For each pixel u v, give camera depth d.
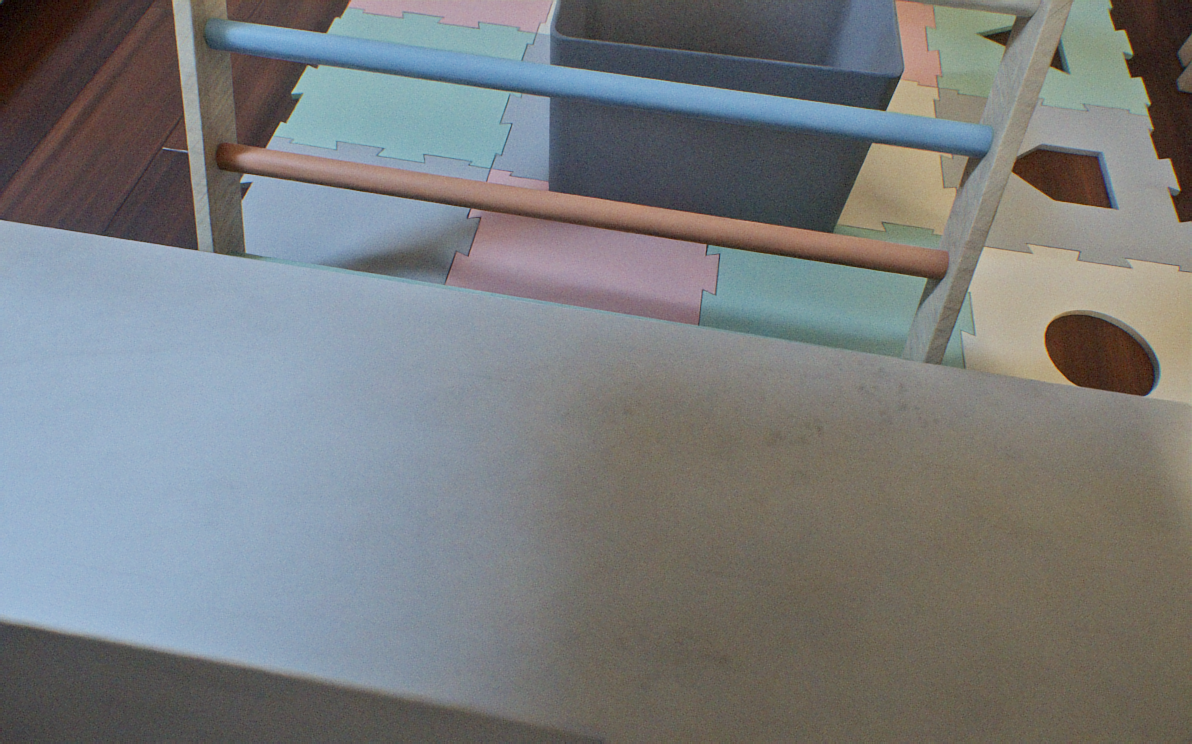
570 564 0.519
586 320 0.629
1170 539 0.542
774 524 0.539
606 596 0.508
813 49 1.085
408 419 0.574
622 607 0.504
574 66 0.820
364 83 1.119
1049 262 0.973
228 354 0.600
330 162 0.780
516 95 1.115
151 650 0.269
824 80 0.793
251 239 0.953
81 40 1.168
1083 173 1.078
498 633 0.493
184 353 0.600
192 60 0.730
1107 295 0.947
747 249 0.759
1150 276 0.965
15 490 0.535
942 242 0.761
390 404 0.581
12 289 0.628
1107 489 0.561
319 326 0.617
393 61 0.723
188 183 1.015
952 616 0.508
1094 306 0.937
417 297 0.636
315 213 0.980
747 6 1.047
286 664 0.479
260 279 0.641
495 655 0.486
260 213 0.977
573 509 0.540
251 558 0.514
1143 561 0.532
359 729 0.258
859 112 0.693
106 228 0.969
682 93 0.703
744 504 0.546
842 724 0.470
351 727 0.258
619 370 0.604
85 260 0.646
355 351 0.606
